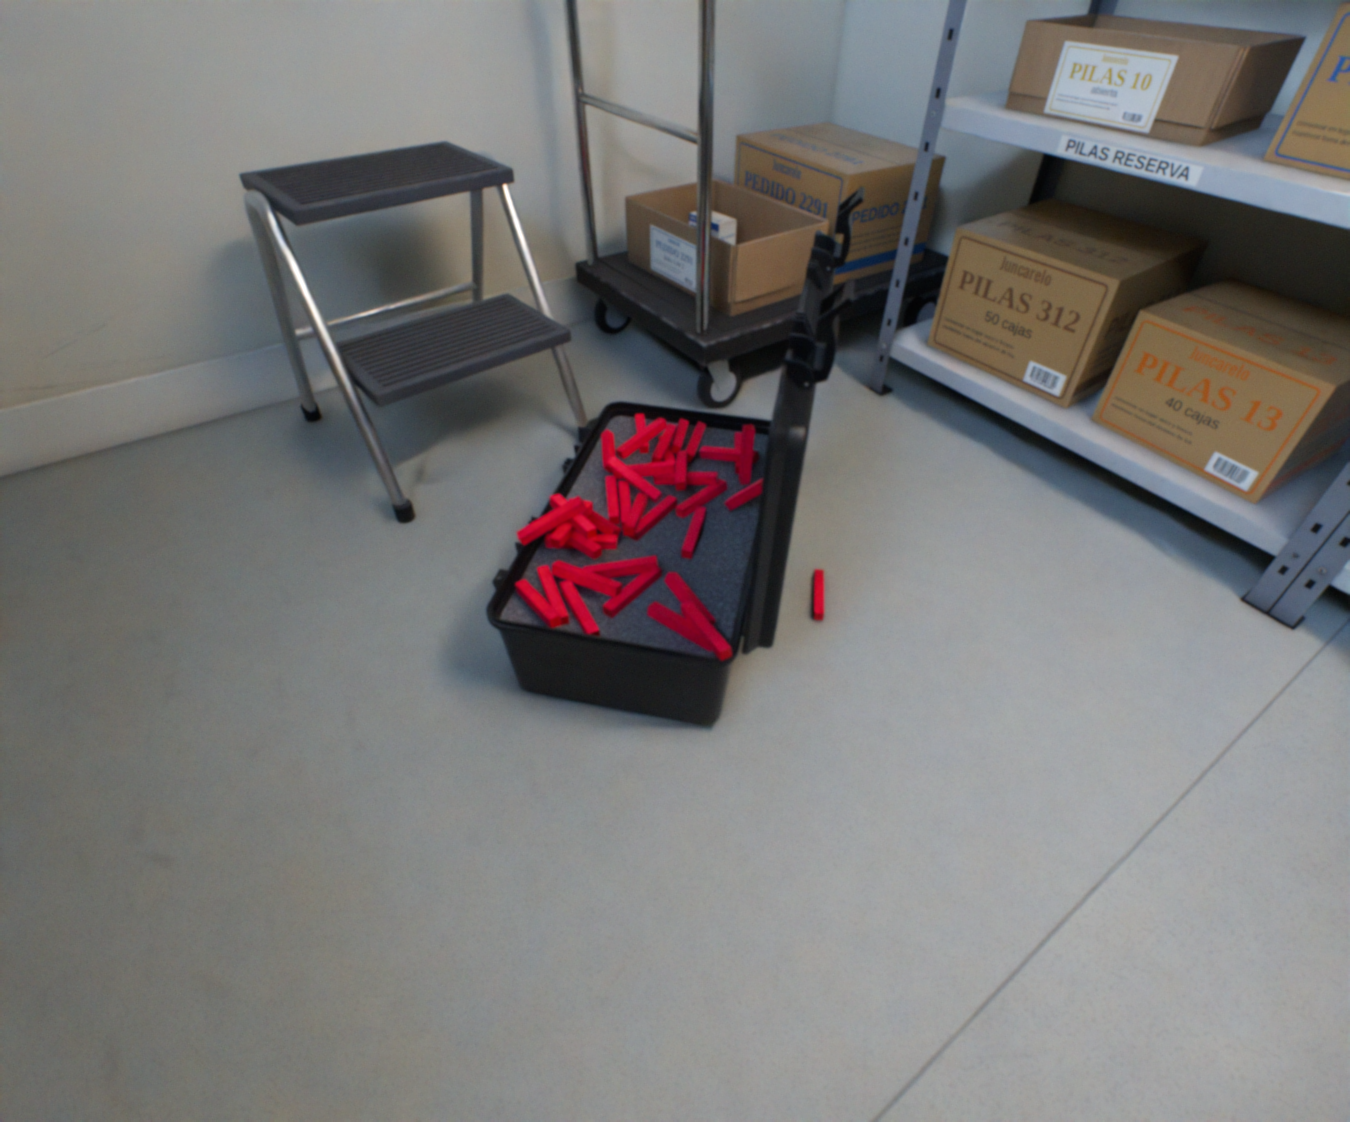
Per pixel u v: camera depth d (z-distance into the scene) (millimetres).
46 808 784
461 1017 645
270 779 815
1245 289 1143
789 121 1776
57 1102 594
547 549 922
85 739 849
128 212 1141
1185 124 957
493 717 883
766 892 732
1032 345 1230
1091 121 1039
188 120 1122
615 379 1519
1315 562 962
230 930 695
